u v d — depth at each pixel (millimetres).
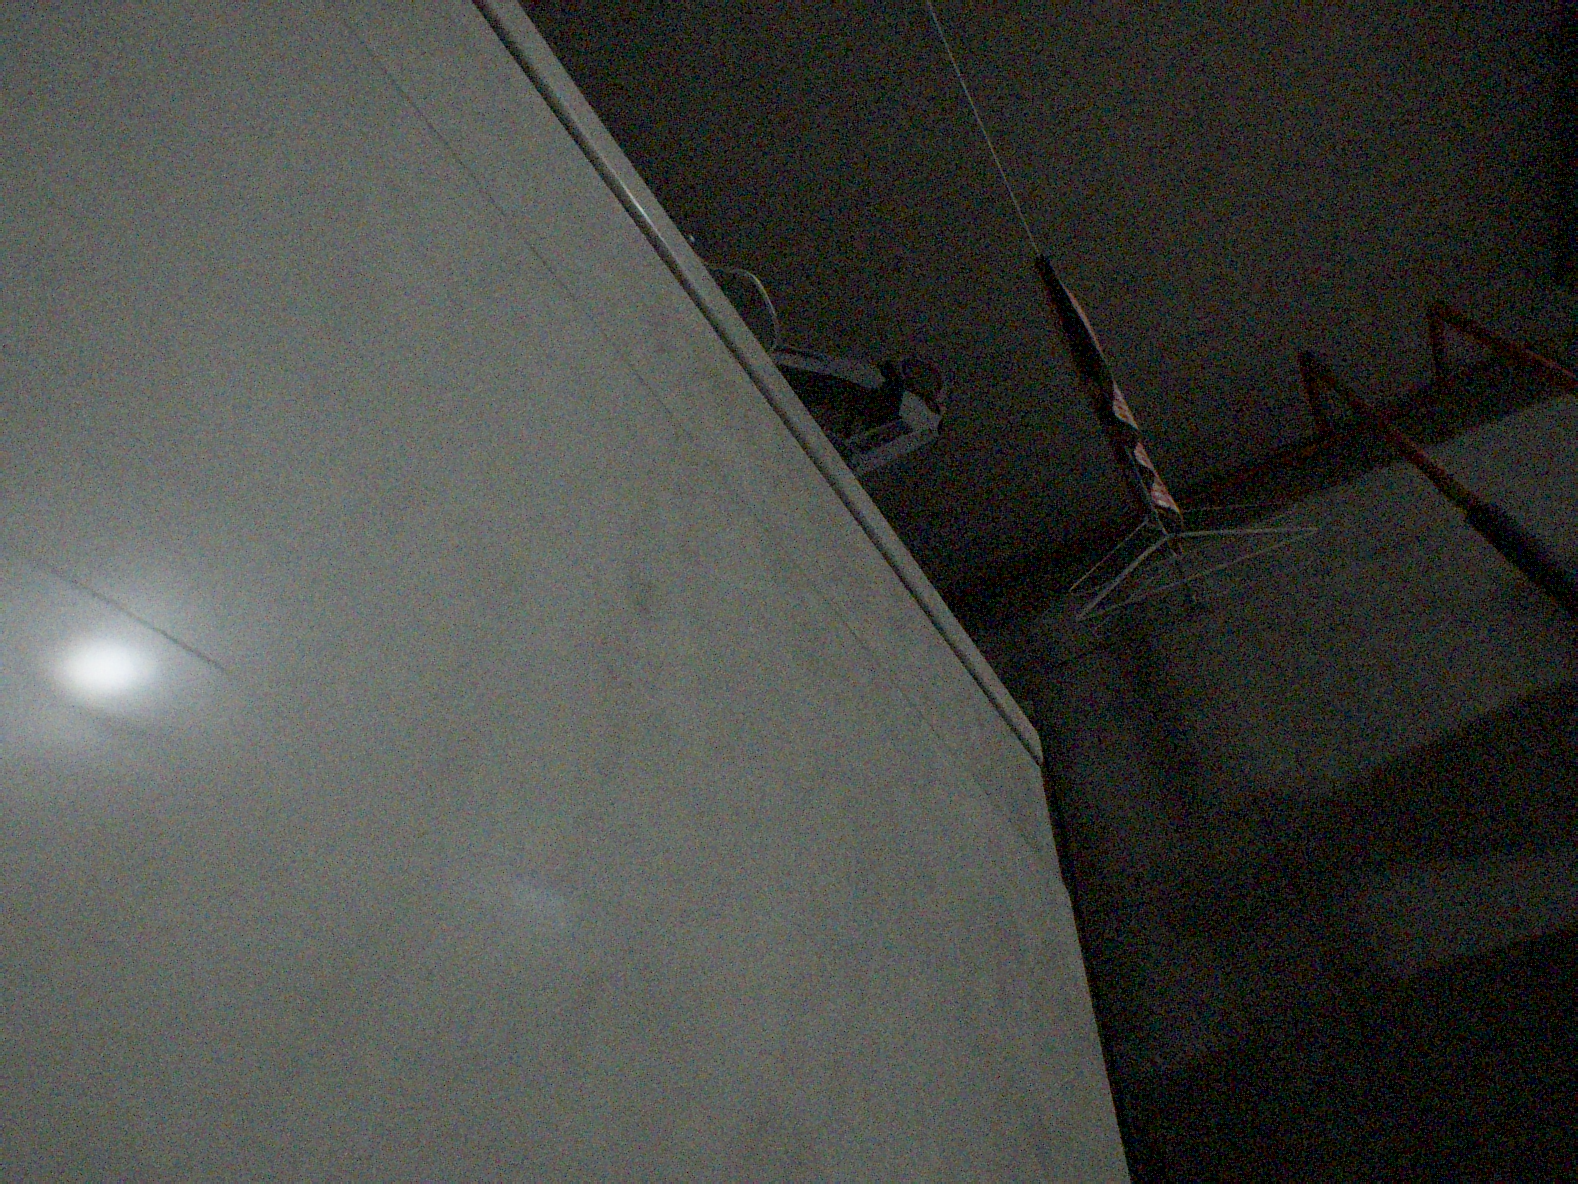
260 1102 80
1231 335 1674
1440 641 1323
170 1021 76
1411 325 1630
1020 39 1371
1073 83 1405
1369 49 1346
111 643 84
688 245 348
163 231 108
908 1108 178
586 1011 115
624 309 279
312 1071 84
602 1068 114
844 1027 169
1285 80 1379
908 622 414
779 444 357
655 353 287
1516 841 1090
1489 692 1230
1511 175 1449
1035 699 1762
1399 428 1672
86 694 81
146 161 111
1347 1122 1000
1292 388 1740
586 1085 110
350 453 119
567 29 1430
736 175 1561
